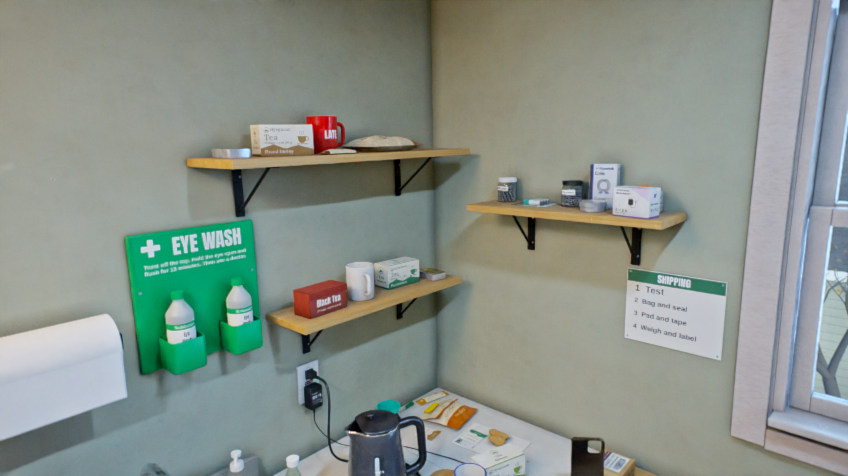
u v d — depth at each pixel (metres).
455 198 1.860
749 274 1.280
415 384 1.967
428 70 1.832
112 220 1.175
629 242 1.474
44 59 1.061
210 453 1.406
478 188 1.787
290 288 1.524
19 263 1.068
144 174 1.211
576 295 1.605
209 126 1.305
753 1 1.211
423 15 1.786
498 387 1.860
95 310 1.172
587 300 1.584
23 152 1.053
